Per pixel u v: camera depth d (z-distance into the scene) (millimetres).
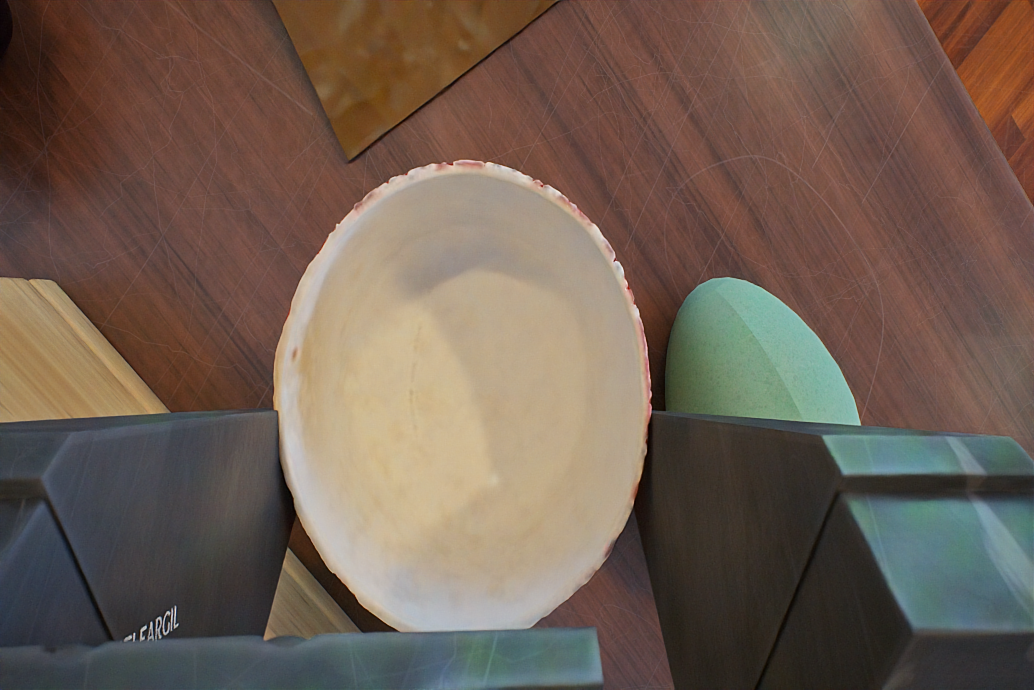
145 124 194
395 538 152
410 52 201
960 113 236
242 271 200
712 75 221
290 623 177
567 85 213
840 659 66
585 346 164
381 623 213
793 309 230
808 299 230
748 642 87
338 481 145
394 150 206
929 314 238
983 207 239
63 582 62
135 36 192
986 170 239
